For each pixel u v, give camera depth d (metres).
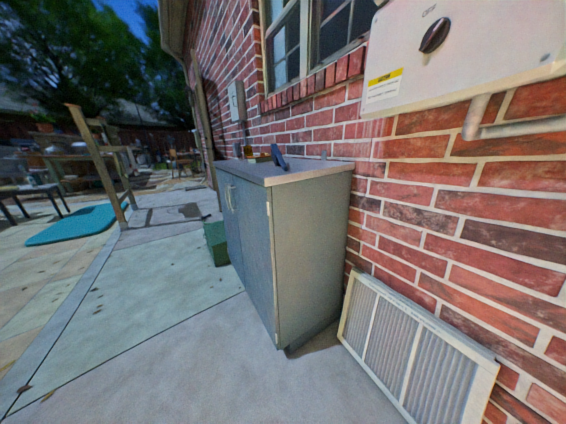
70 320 1.448
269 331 1.059
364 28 0.889
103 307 1.513
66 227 2.930
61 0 14.381
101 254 2.238
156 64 16.910
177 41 4.305
